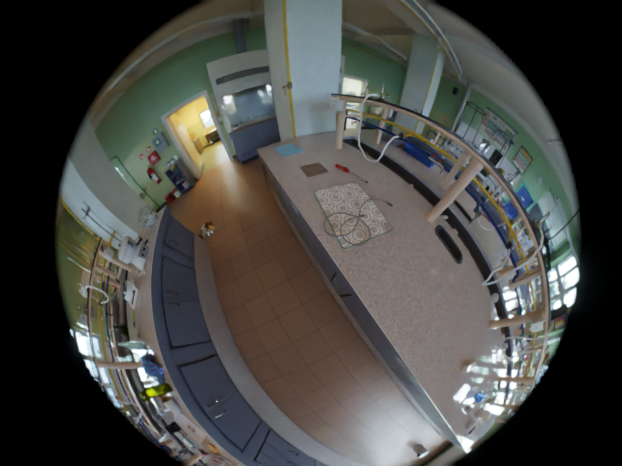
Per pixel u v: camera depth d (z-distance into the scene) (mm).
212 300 1009
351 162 824
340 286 703
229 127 1612
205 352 508
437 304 360
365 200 622
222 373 484
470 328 253
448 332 285
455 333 271
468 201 722
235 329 986
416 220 571
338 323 1064
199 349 478
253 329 1009
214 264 1336
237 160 2689
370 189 674
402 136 533
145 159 877
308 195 643
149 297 312
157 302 353
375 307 386
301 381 753
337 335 1005
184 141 1632
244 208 1779
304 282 1269
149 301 299
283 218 1665
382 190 675
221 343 738
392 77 1953
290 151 921
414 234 528
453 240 505
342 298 835
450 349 238
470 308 308
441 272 427
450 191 386
